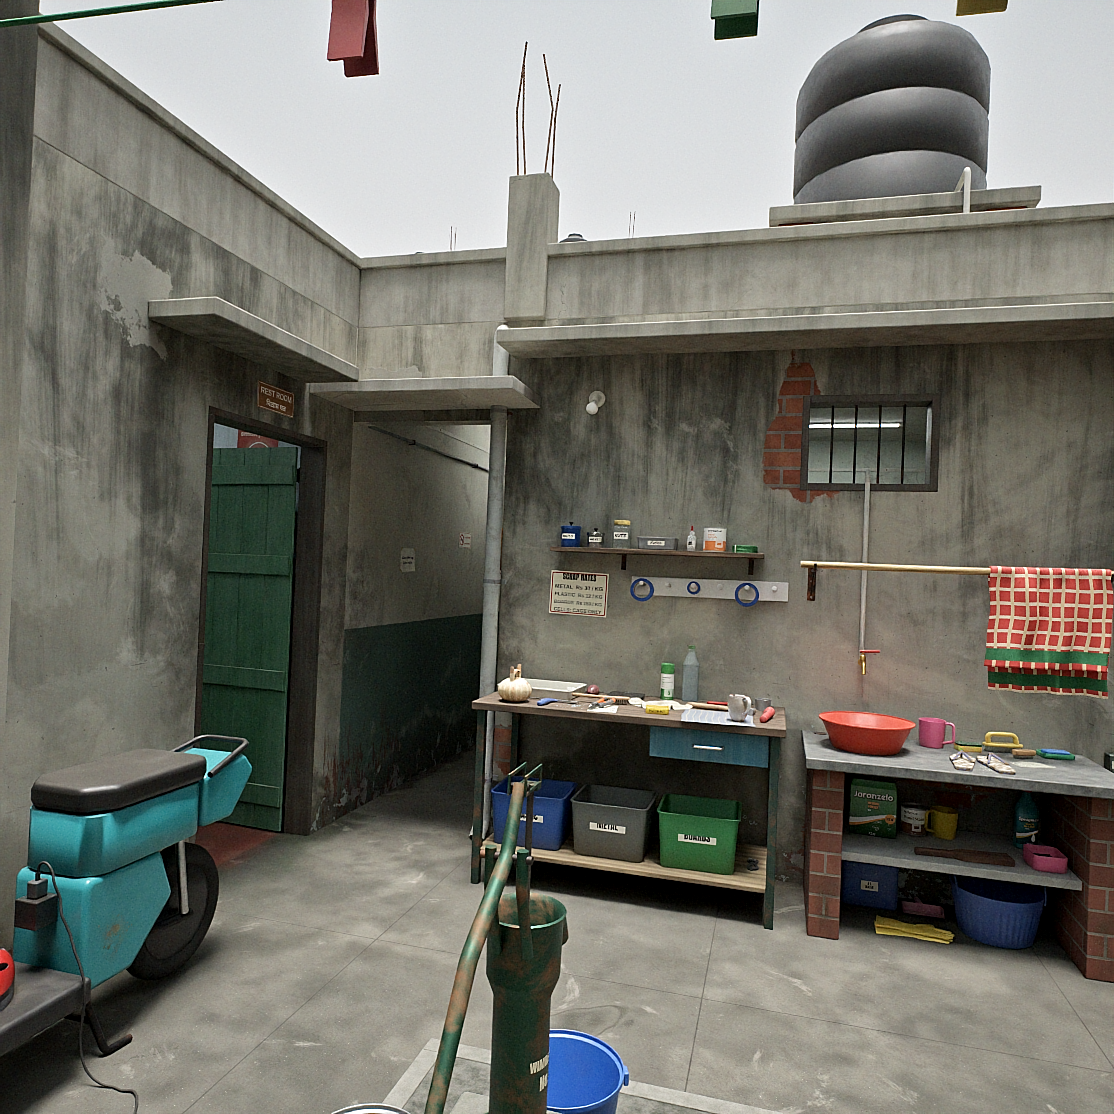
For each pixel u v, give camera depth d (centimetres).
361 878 359.3
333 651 430.2
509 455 417.1
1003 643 324.1
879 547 367.8
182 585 319.3
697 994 271.6
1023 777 298.6
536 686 403.8
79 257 267.5
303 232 389.9
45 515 258.6
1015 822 335.9
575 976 280.4
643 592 394.9
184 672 322.1
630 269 402.0
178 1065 222.8
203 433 327.7
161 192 301.2
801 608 376.4
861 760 316.0
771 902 323.8
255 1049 231.5
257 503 422.5
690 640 390.0
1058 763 325.0
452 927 314.4
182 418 316.0
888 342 362.2
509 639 415.0
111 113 277.9
